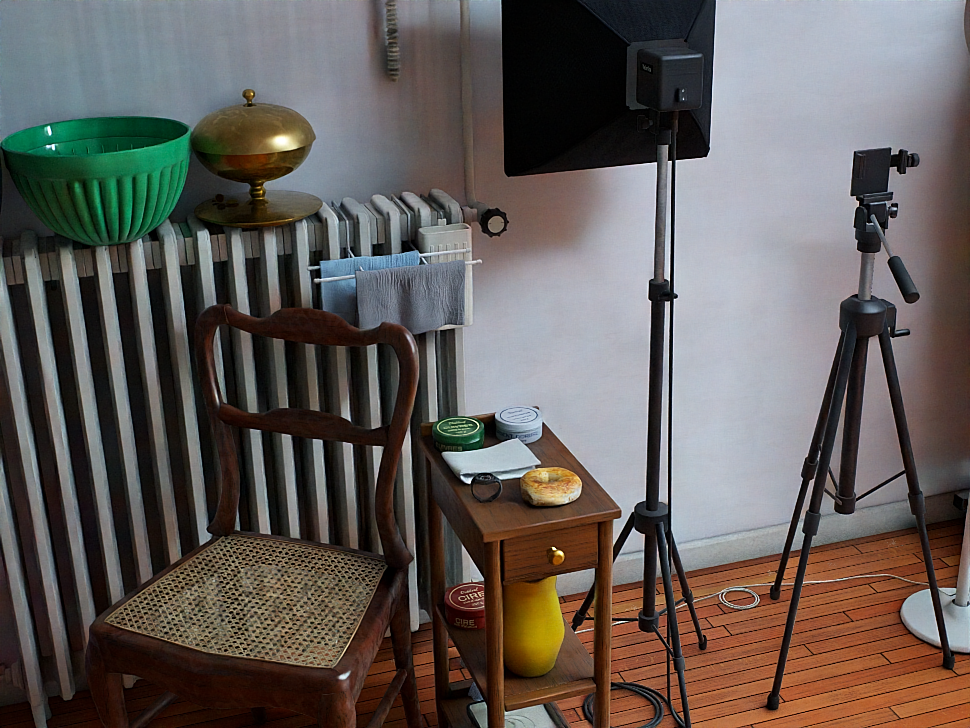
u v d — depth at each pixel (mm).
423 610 2834
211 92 2322
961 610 2769
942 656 2693
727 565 3043
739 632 2788
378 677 2668
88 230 2082
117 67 2259
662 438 2885
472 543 2069
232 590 2346
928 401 3082
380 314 2200
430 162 2494
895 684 2608
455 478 2121
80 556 2337
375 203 2364
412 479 2727
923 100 2784
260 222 2194
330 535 2714
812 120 2718
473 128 2496
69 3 2199
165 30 2261
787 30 2627
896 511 3154
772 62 2642
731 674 2651
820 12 2636
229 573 2196
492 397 2716
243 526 2645
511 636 2123
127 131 2273
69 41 2220
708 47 2262
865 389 3011
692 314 2795
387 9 2336
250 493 2460
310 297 2300
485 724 2336
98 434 2277
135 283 2194
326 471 2658
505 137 2336
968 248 2959
